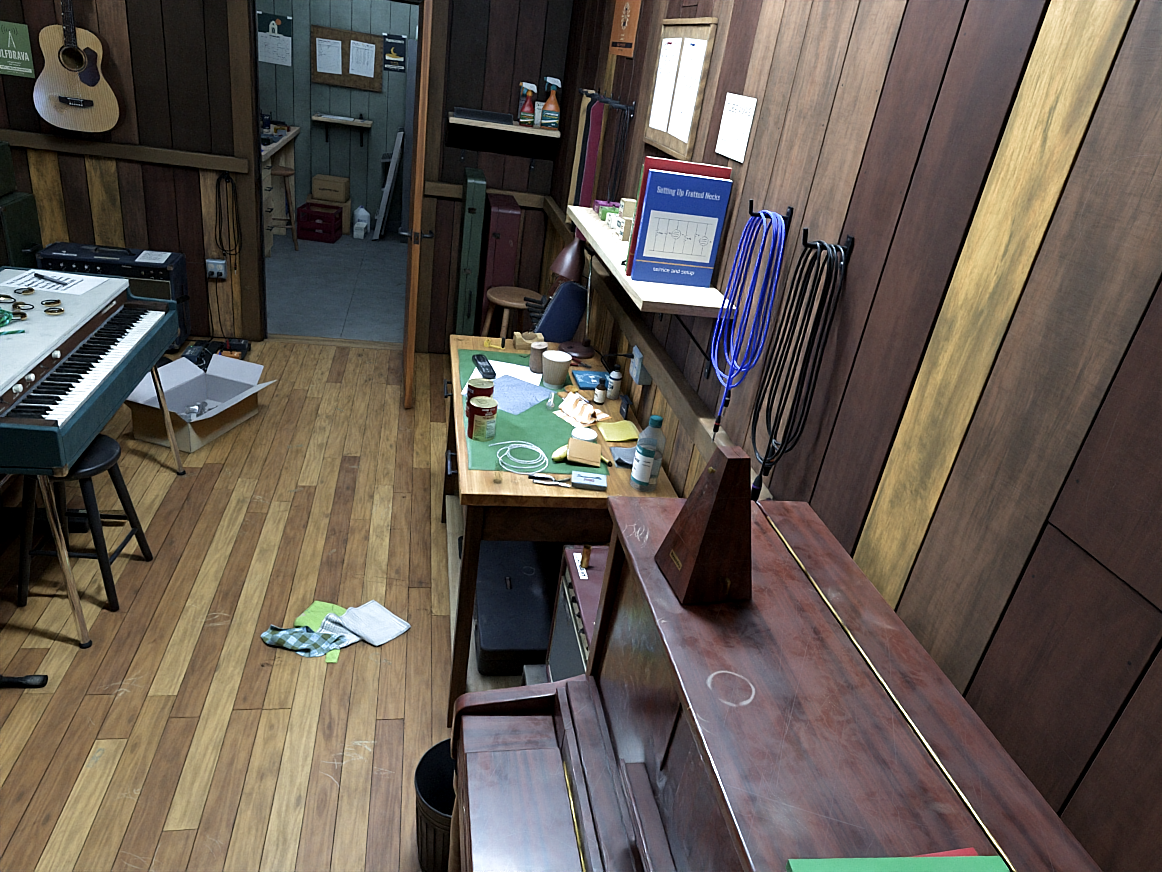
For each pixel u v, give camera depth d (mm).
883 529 1315
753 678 999
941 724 975
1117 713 874
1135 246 880
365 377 4632
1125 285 890
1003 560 1049
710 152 2189
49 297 2740
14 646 2421
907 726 963
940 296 1199
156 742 2190
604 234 2514
